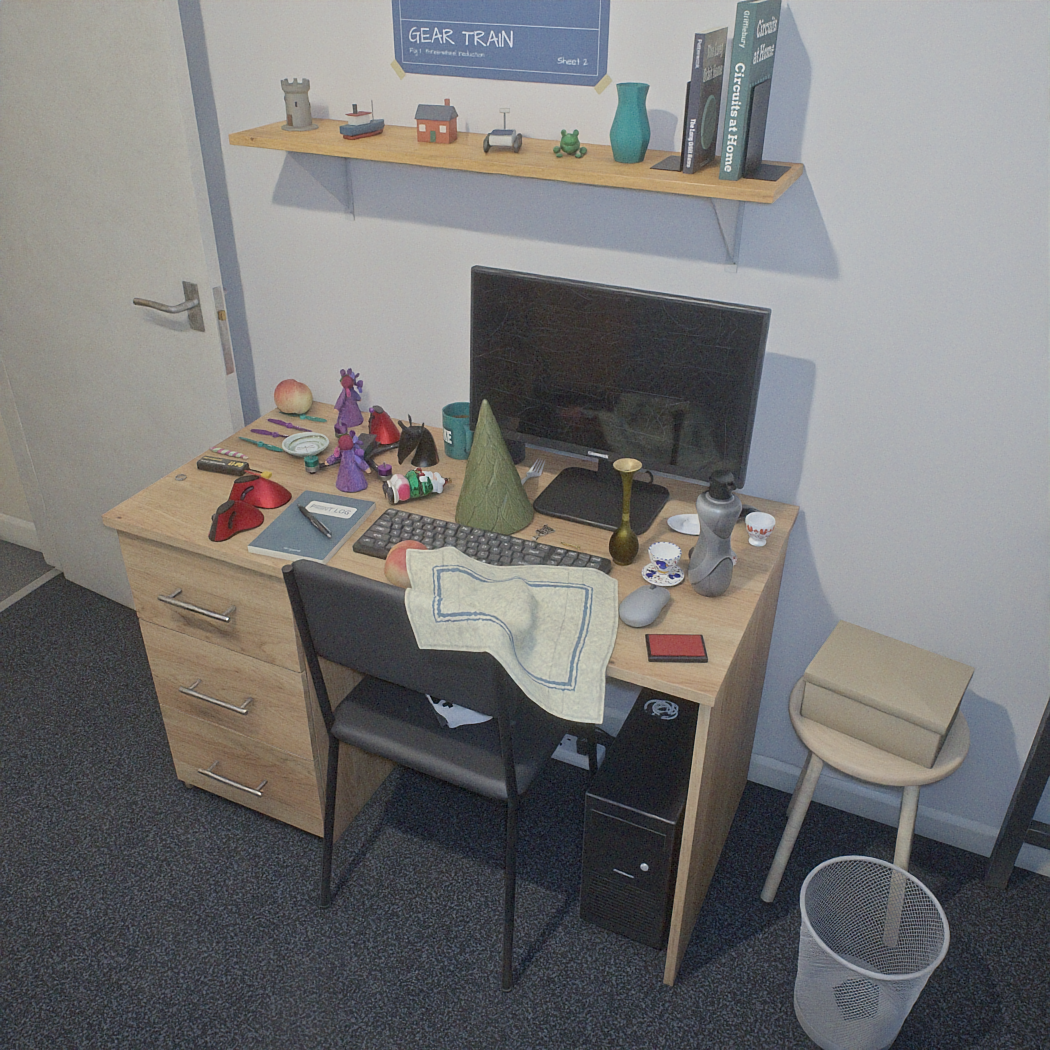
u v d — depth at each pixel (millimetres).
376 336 2142
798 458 1857
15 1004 1793
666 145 1687
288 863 2065
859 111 1537
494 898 1994
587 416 1783
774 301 1735
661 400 1709
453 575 1561
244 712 1902
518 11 1683
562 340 1741
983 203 1525
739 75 1419
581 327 1716
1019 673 1874
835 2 1481
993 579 1807
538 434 1843
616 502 1868
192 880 2027
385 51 1822
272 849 2096
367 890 2009
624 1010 1791
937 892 2013
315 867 2057
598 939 1915
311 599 1580
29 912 1959
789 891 2013
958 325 1625
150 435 2380
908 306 1644
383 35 1809
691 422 1702
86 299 2270
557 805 2205
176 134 1889
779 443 1859
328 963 1868
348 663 1644
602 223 1802
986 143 1485
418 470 1889
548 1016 1780
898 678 1736
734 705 1730
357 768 2130
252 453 2056
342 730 1769
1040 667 1850
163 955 1880
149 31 1809
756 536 1743
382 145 1712
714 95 1541
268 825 2151
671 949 1781
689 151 1514
